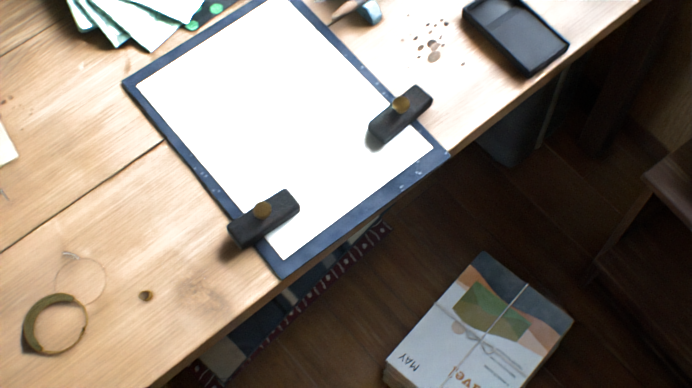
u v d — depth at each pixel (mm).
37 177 1155
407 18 1267
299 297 1741
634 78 1709
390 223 1919
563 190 1953
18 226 1124
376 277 1864
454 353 1645
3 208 1136
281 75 1219
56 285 1089
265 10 1268
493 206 1936
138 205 1137
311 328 1815
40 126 1189
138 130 1186
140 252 1108
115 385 1035
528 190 1953
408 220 1922
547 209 1933
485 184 1960
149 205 1137
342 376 1771
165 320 1069
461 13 1270
